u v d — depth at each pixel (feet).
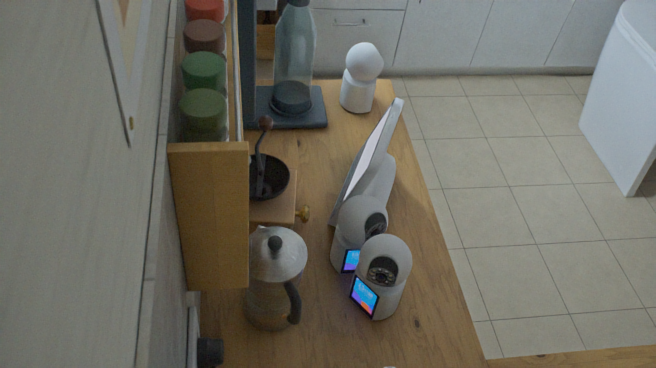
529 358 2.897
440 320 2.990
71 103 0.775
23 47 0.602
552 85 9.581
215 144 1.632
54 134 0.696
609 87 7.885
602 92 8.070
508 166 8.093
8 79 0.558
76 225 0.781
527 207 7.582
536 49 9.039
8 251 0.545
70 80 0.774
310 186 3.540
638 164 7.489
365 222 2.792
